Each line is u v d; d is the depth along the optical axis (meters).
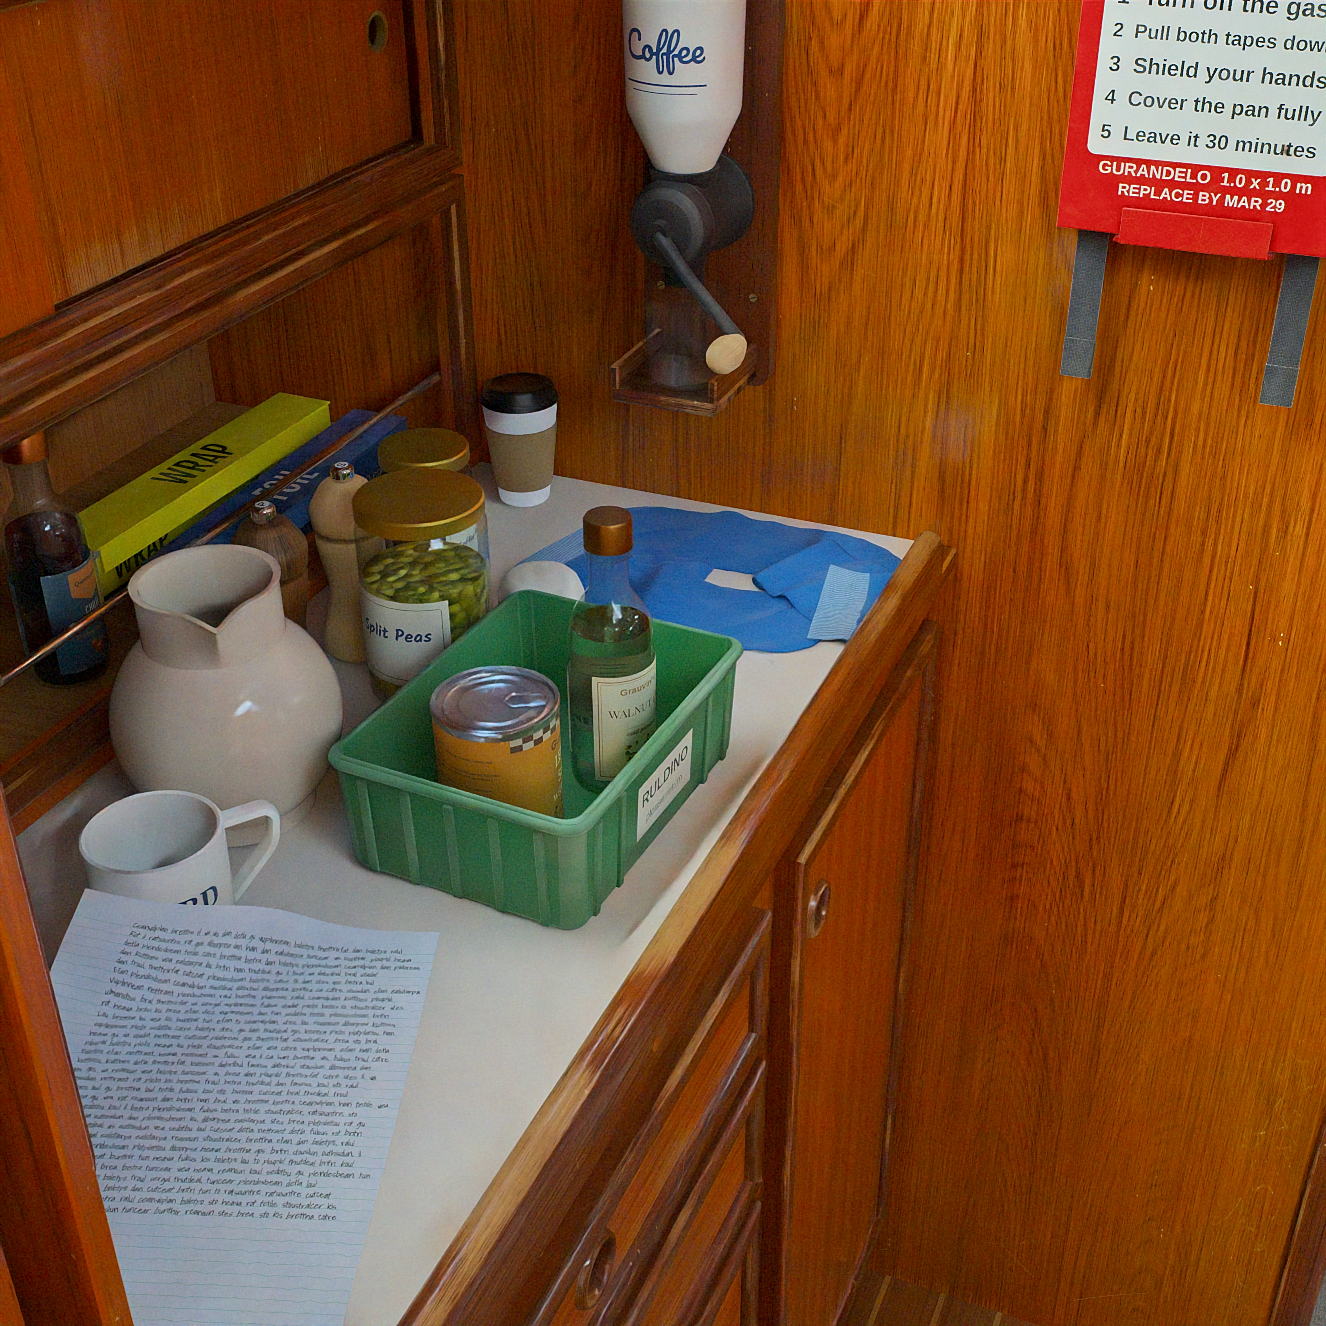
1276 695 1.378
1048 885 1.556
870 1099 1.610
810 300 1.372
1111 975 1.577
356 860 1.068
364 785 1.015
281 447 1.476
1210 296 1.248
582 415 1.510
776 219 1.345
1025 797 1.520
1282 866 1.451
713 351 1.242
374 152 1.358
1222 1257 1.689
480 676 1.045
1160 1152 1.655
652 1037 0.925
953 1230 1.819
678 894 1.039
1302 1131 1.577
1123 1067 1.623
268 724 1.024
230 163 1.194
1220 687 1.394
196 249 1.155
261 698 1.022
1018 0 1.202
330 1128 0.877
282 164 1.250
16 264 1.011
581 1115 0.844
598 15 1.328
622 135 1.368
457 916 1.022
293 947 0.991
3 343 1.009
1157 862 1.498
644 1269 1.028
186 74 1.133
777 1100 1.274
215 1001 0.959
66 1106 0.509
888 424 1.398
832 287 1.360
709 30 1.203
